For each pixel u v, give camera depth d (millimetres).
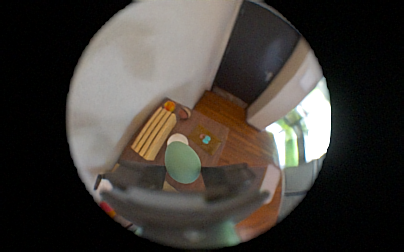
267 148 1445
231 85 1582
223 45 1032
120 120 258
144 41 176
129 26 83
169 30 224
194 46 485
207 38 556
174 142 133
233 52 1050
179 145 126
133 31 109
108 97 167
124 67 175
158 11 104
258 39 661
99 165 149
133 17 64
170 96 604
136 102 316
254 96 1484
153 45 223
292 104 767
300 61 327
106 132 194
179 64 477
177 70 499
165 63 359
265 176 534
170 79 487
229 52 1082
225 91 1768
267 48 688
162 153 355
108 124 198
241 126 1613
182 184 298
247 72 1205
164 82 447
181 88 711
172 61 398
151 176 56
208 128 464
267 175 538
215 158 386
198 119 482
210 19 361
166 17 153
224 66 1336
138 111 355
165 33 222
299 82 484
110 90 165
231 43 938
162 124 341
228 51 1075
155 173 67
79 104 59
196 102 1622
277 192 846
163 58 323
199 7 194
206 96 1852
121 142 295
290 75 579
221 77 1549
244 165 58
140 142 282
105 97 154
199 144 407
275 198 759
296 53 357
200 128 446
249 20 473
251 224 453
